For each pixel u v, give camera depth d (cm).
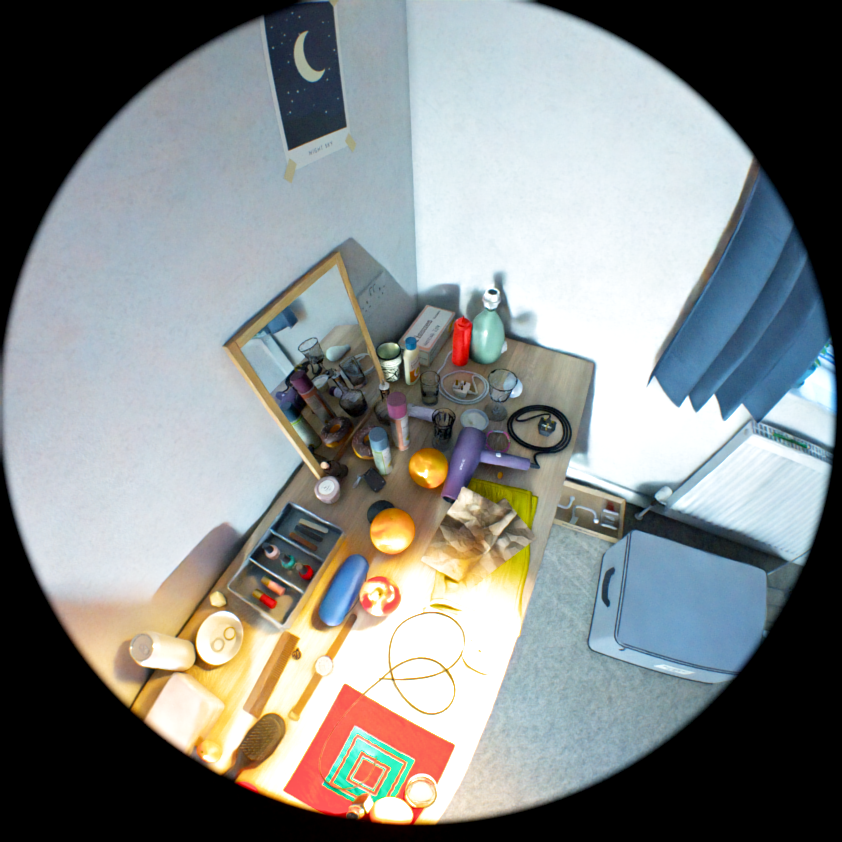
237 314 64.8
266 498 91.8
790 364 80.5
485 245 109.8
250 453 80.7
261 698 65.3
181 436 61.9
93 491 49.0
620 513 162.5
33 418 38.2
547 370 119.0
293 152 62.3
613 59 62.3
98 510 50.5
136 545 58.9
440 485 94.5
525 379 116.8
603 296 104.1
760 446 101.3
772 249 60.9
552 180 87.8
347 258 89.4
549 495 91.7
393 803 49.9
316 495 93.9
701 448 125.5
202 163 48.1
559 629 134.6
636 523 159.5
